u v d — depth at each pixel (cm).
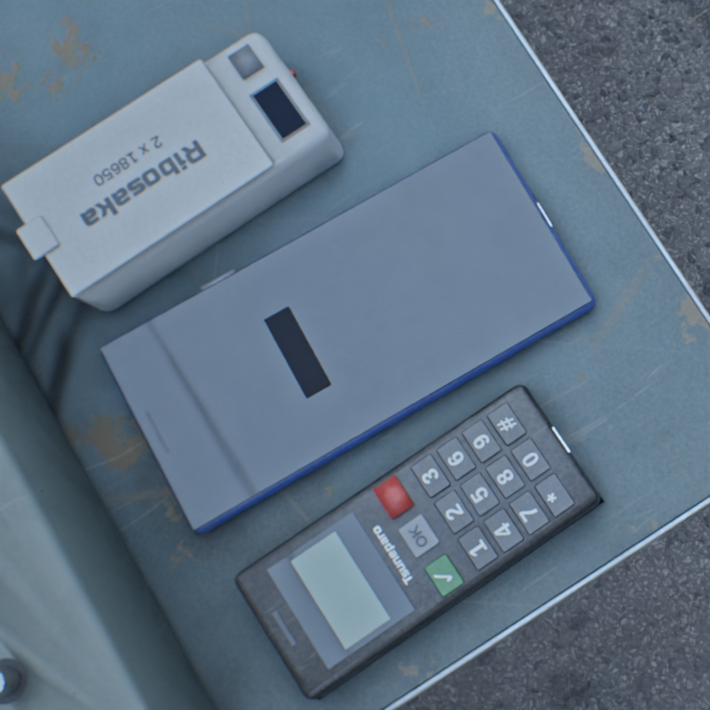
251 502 36.3
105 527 35.6
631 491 37.0
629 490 37.0
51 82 39.7
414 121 39.4
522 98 39.6
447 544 35.3
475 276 37.5
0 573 31.8
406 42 40.0
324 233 37.7
